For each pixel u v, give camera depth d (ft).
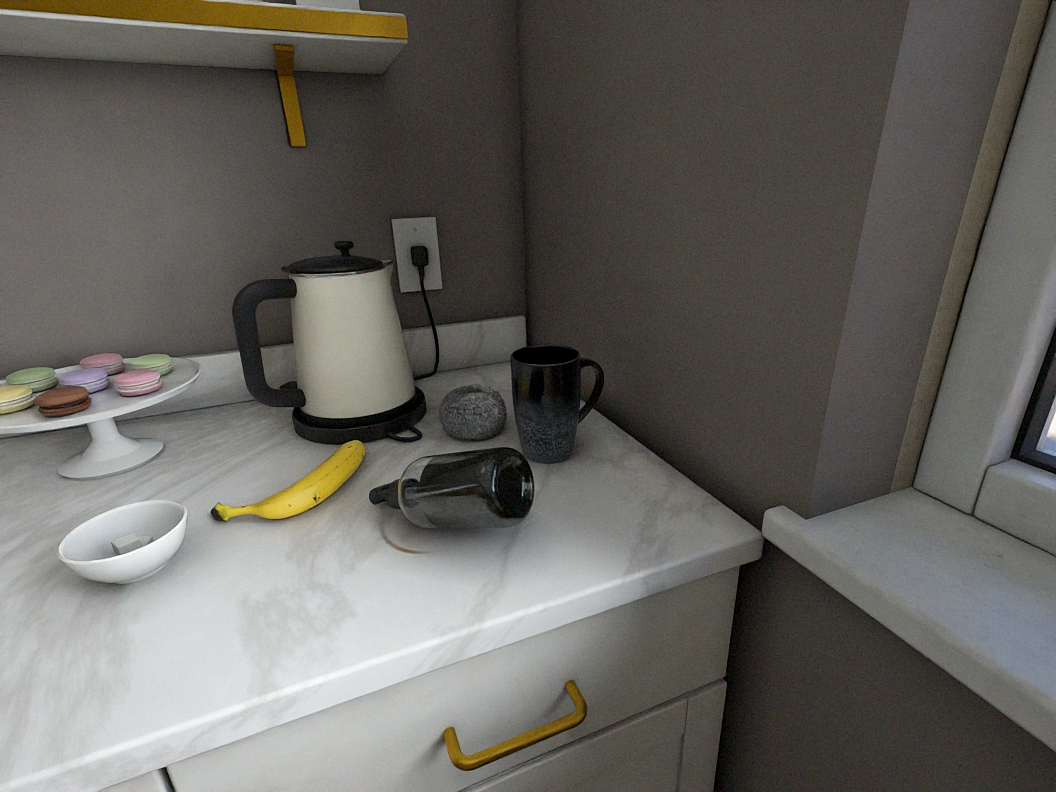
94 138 2.284
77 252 2.387
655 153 1.877
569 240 2.590
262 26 1.841
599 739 1.720
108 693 1.200
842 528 1.493
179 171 2.422
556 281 2.805
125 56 2.138
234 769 1.250
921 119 1.193
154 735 1.108
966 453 1.505
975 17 1.153
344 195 2.695
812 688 1.626
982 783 1.213
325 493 1.844
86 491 2.005
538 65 2.584
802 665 1.647
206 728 1.142
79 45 1.972
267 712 1.185
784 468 1.573
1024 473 1.421
